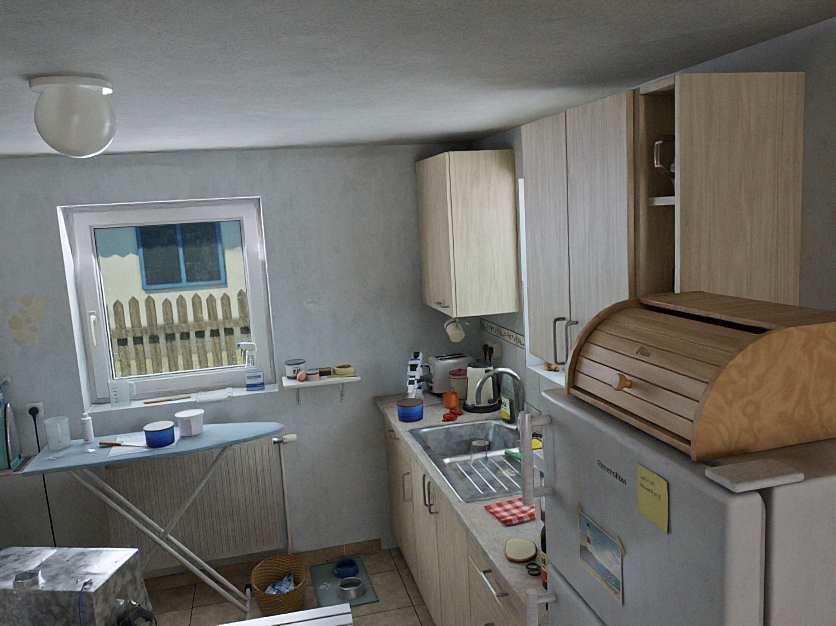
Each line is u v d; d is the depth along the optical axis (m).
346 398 3.488
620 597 1.087
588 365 1.215
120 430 3.233
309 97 1.888
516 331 3.118
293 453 3.457
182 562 2.989
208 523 3.305
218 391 3.430
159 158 3.118
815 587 0.859
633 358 1.103
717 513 0.832
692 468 0.903
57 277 3.078
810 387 0.947
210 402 3.310
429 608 2.876
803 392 0.945
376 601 3.163
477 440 2.964
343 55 1.413
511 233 2.992
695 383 0.951
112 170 3.076
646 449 0.986
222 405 3.337
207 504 3.295
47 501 3.142
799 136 1.425
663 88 1.406
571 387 1.257
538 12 1.178
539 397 2.930
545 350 2.045
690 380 0.962
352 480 3.555
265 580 3.285
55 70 1.398
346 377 3.296
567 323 1.818
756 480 0.818
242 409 3.364
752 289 1.447
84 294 3.243
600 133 1.617
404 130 2.790
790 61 1.444
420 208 3.357
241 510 3.337
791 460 0.901
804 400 0.947
